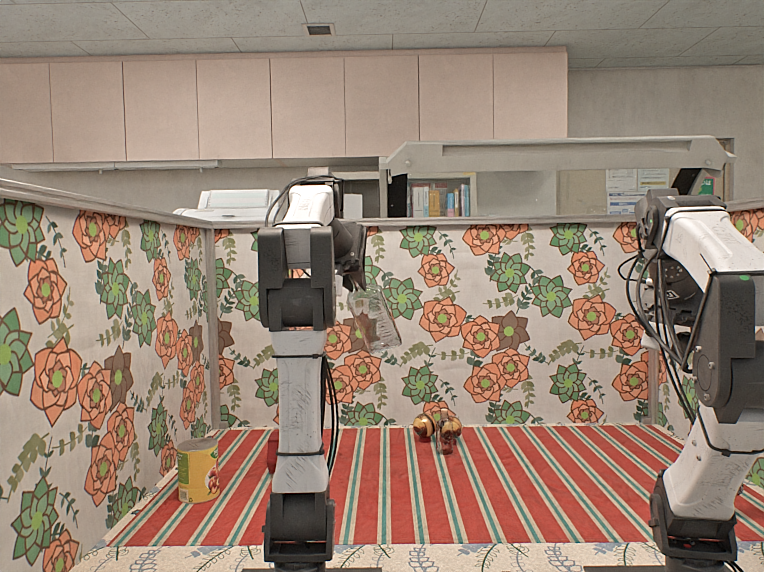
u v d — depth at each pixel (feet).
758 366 1.578
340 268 3.252
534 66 10.788
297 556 2.137
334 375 4.907
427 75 10.822
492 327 4.863
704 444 1.872
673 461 3.962
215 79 10.875
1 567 2.223
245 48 10.718
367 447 4.356
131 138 10.958
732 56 11.596
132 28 9.709
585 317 4.847
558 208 12.487
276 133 10.919
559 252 4.819
